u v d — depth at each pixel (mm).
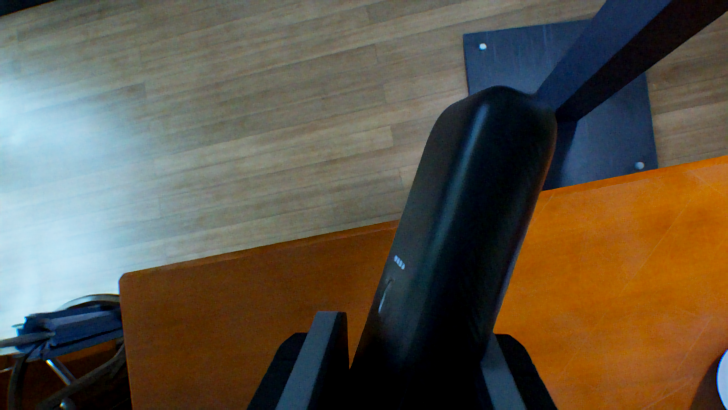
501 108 71
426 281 73
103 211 1258
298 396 66
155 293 274
